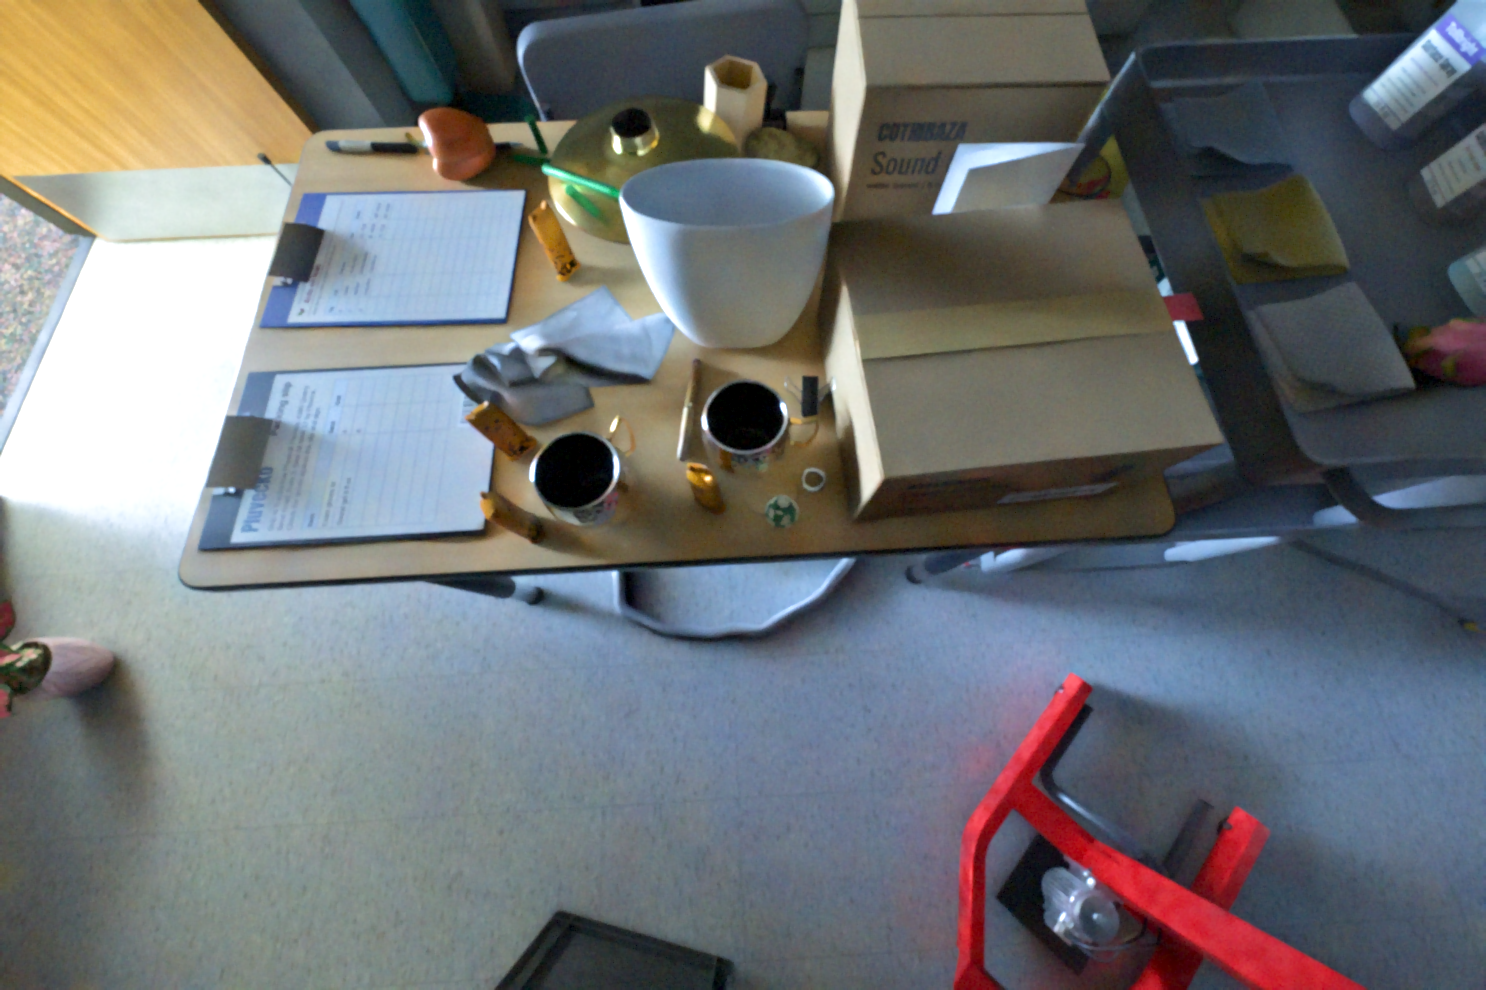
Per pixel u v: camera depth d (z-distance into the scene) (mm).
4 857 1128
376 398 626
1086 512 582
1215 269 575
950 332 475
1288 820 1144
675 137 625
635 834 1139
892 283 493
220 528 575
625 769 1179
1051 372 463
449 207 719
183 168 1427
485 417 515
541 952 960
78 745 1197
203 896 1104
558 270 664
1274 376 522
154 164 1412
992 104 514
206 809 1156
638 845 1132
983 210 521
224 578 560
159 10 1092
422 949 1074
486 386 613
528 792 1165
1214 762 1181
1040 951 1071
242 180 1469
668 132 625
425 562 565
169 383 1497
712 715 1214
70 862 1125
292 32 1313
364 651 1262
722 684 1236
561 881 1111
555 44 766
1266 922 1086
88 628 1280
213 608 1295
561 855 1126
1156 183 649
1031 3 531
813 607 1273
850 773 1175
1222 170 674
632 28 765
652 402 627
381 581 565
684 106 663
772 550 569
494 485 593
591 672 1245
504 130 770
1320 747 1190
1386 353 557
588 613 1289
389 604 1297
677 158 619
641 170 611
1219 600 1295
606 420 619
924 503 530
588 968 948
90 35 1127
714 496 520
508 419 543
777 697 1226
